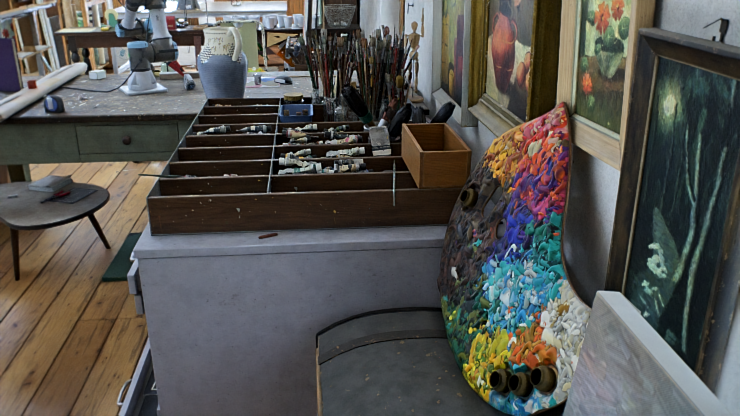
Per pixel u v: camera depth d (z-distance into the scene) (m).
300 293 1.562
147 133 2.597
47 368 2.248
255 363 1.623
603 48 1.135
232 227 1.557
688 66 0.874
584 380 0.483
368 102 2.272
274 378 1.645
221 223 1.550
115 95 2.867
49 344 2.386
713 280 0.828
